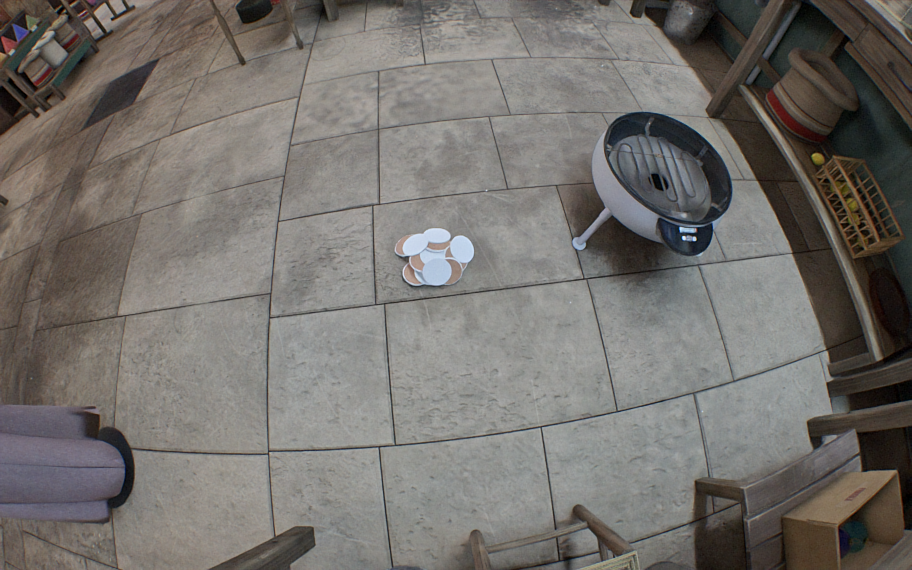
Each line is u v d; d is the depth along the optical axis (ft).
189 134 4.593
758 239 3.592
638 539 2.564
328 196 3.940
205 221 3.920
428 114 4.373
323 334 3.348
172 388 3.165
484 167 4.008
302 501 2.783
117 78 5.865
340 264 3.614
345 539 2.661
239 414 3.073
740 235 3.616
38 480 1.567
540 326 3.311
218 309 3.478
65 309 3.567
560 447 2.907
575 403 3.041
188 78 5.276
